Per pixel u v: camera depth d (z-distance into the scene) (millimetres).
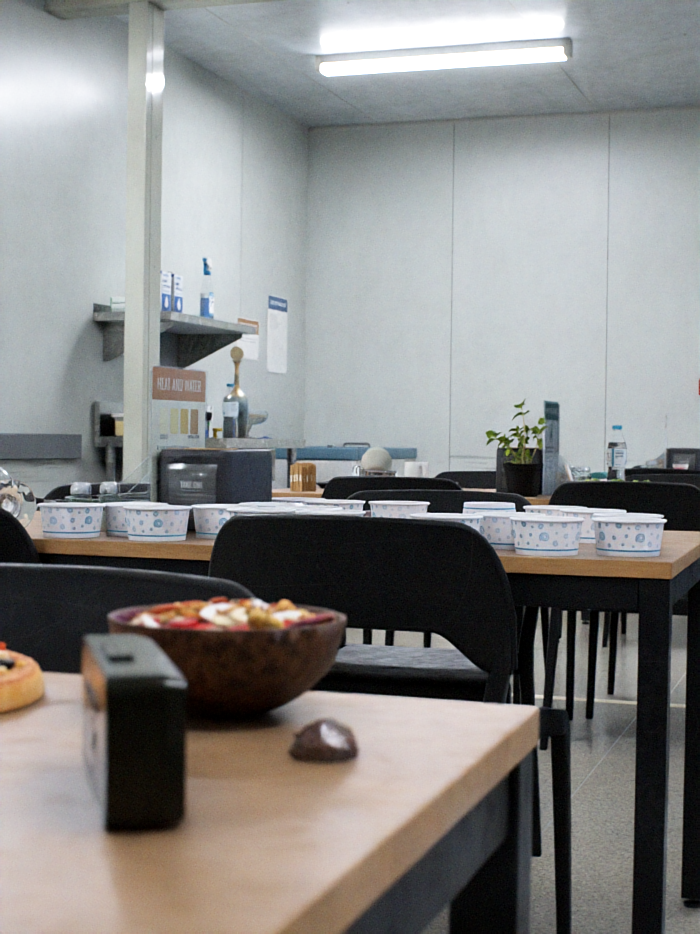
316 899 574
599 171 8181
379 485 4560
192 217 7237
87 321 6275
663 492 4313
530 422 8325
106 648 728
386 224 8573
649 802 2214
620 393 8164
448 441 8474
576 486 4390
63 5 5854
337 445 8687
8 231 5676
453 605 2185
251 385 7981
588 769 4183
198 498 2744
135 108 5760
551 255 8273
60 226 6046
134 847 638
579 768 4195
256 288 8020
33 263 5854
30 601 1298
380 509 2806
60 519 2540
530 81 7530
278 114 8270
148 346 5809
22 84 5745
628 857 3296
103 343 6402
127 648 730
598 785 3989
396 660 3131
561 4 6177
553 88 7673
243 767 797
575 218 8227
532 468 4643
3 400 5669
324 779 772
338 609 2229
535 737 979
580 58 7055
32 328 5858
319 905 577
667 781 2231
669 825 3576
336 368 8682
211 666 885
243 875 600
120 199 6531
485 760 842
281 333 8368
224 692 896
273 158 8213
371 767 801
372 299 8606
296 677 908
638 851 2220
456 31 6619
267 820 687
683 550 2441
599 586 2239
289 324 8493
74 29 6114
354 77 7501
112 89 6437
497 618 2186
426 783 766
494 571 2174
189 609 976
